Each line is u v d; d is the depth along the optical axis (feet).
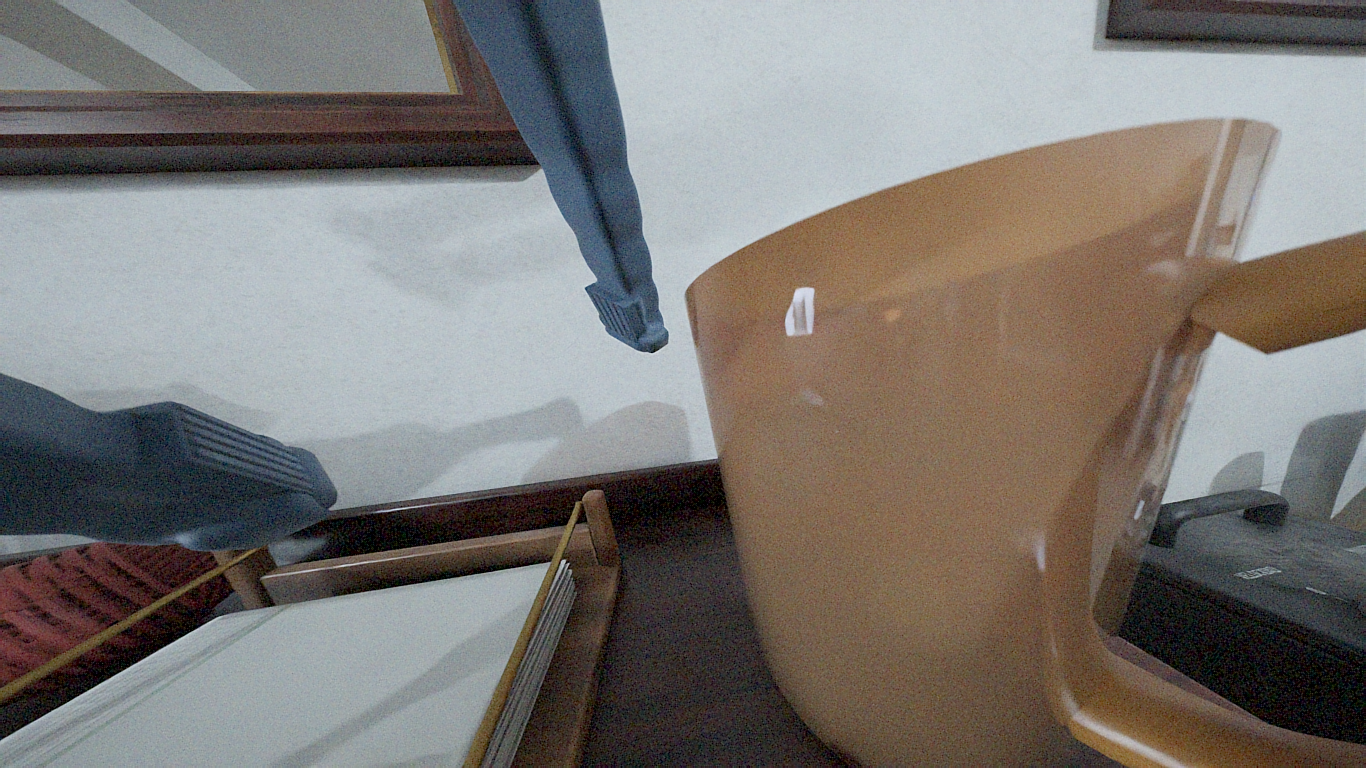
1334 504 1.242
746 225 0.712
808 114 0.681
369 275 0.632
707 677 0.331
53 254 0.560
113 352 0.601
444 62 0.541
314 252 0.612
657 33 0.613
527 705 0.290
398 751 0.223
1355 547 0.620
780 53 0.649
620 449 0.784
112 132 0.477
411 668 0.289
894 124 0.710
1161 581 0.633
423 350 0.675
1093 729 0.170
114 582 0.394
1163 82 0.776
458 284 0.657
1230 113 0.819
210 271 0.596
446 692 0.263
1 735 0.342
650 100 0.635
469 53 0.521
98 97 0.474
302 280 0.619
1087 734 0.172
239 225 0.587
